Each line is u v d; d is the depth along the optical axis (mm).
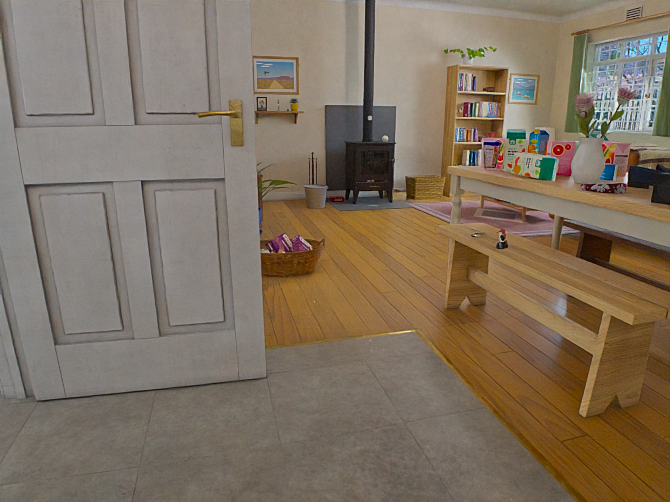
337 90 5688
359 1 5446
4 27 1236
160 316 1587
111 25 1291
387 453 1341
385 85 5832
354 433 1431
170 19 1328
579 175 1786
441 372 1792
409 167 6240
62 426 1433
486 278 2221
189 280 1567
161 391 1647
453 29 5859
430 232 4153
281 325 2212
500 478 1236
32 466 1252
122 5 1282
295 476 1248
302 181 5897
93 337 1552
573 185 1742
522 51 6204
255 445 1372
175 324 1600
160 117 1406
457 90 5786
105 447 1344
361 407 1567
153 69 1356
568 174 2074
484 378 1746
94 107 1354
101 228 1451
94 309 1518
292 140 5715
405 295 2611
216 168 1478
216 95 1427
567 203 1688
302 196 5937
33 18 1241
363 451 1350
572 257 1833
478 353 1942
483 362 1866
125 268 1499
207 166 1469
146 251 1500
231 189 1508
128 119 1374
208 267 1570
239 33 1378
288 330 2159
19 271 1421
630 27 5130
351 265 3166
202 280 1578
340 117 5773
